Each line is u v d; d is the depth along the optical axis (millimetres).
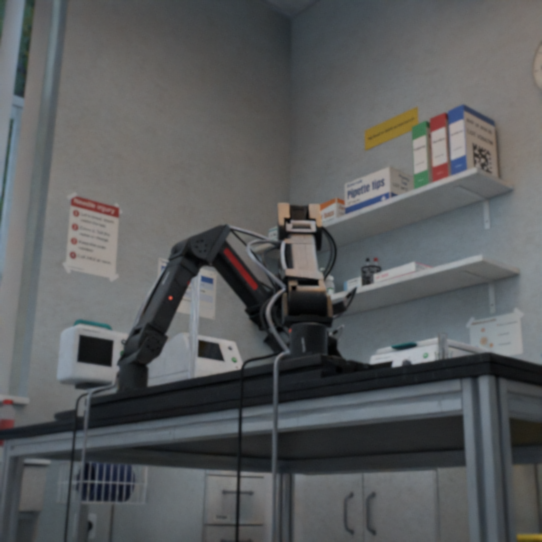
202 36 3686
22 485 2041
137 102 3352
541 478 2571
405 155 3322
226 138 3653
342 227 3268
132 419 1494
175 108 3485
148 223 3260
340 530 2445
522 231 2815
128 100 3323
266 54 3954
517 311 2762
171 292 1733
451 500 2256
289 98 4001
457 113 2876
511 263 2822
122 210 3188
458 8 3264
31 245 3001
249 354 3476
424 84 3322
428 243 3130
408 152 3312
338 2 3870
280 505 2441
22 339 2887
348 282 3237
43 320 2862
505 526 925
